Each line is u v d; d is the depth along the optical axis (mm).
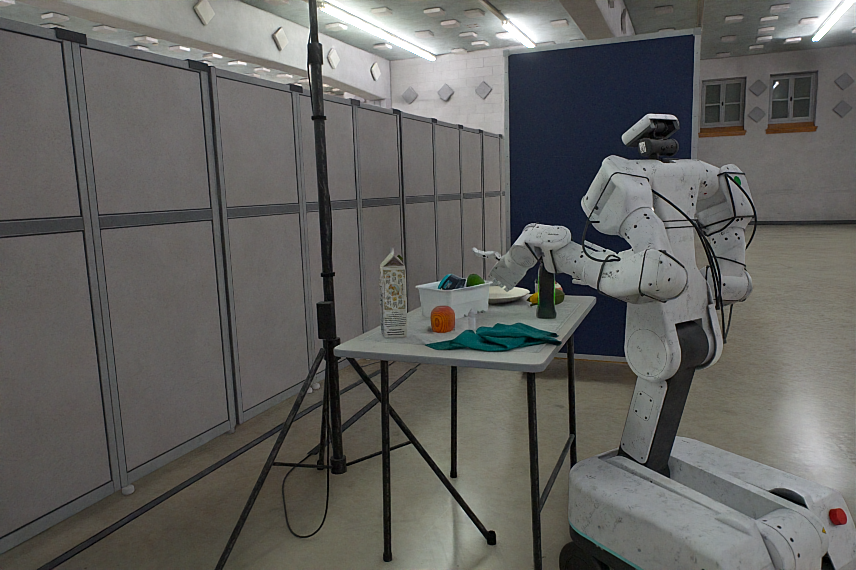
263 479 1940
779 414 3165
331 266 2065
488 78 14014
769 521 1483
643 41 3366
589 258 1479
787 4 11010
